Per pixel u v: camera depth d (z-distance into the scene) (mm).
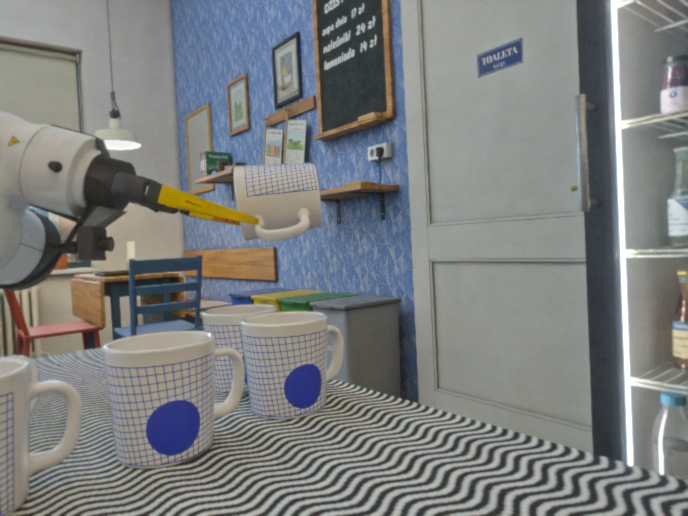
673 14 1330
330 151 2824
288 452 380
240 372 432
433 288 2218
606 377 1086
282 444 396
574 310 1729
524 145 1843
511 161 1889
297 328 447
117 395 362
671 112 1025
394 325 2355
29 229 560
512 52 1861
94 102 4172
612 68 1097
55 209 529
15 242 533
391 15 2395
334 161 2800
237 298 2982
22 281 560
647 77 1224
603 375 1091
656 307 1241
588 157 1091
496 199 1949
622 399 1090
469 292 2073
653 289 1231
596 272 1091
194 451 375
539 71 1783
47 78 4079
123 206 558
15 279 577
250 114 3520
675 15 1339
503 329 1955
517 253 1874
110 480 348
